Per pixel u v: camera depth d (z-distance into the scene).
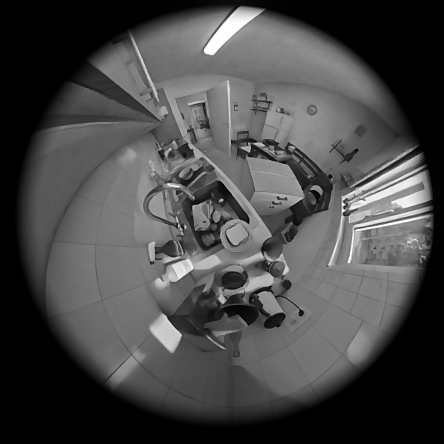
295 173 1.395
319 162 0.736
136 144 0.245
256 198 0.812
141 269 0.142
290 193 0.648
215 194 0.652
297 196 0.651
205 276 0.372
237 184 1.632
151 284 0.140
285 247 0.898
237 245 0.429
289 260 0.596
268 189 0.670
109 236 0.074
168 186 0.181
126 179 0.186
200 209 0.503
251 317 0.104
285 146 1.334
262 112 0.914
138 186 0.285
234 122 1.445
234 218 0.663
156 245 0.292
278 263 0.288
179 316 0.078
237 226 0.440
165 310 0.103
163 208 0.530
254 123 1.465
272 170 0.755
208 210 0.520
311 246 0.459
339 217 0.252
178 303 0.170
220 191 0.713
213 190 0.651
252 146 1.121
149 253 0.191
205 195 0.672
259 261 0.399
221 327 0.074
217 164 1.890
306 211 0.942
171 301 0.154
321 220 0.553
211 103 0.653
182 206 0.545
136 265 0.132
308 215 0.922
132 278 0.091
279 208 1.035
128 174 0.200
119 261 0.079
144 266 0.162
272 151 0.955
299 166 1.252
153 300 0.100
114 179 0.110
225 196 0.693
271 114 0.639
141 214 0.268
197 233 0.547
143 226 0.257
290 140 1.058
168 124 0.643
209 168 0.624
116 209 0.122
